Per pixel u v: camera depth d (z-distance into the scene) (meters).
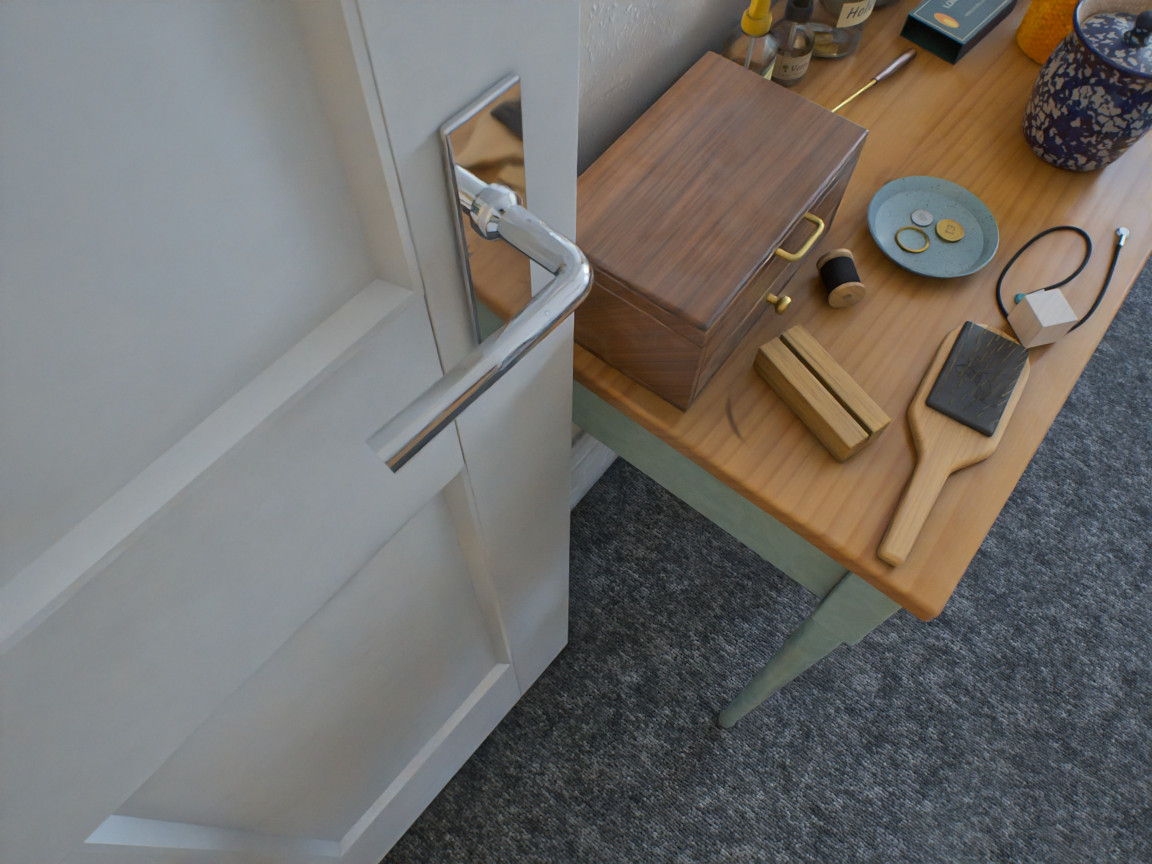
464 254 0.373
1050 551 1.384
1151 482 1.447
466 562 0.693
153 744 0.426
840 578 0.664
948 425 0.609
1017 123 0.774
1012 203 0.727
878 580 0.571
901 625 1.321
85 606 0.318
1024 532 1.399
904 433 0.619
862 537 0.580
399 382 0.405
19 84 0.192
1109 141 0.699
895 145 0.756
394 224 0.331
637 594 1.335
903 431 0.620
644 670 1.280
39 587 0.299
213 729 0.491
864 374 0.642
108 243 0.236
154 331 0.269
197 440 0.325
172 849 0.533
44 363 0.243
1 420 0.243
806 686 1.274
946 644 1.308
